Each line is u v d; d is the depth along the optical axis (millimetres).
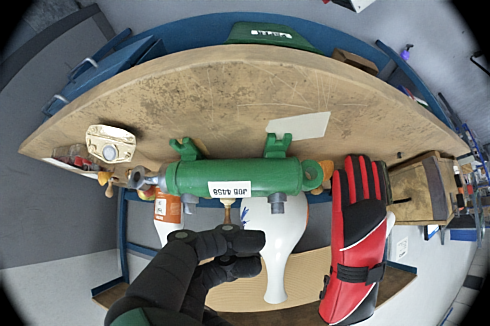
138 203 620
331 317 92
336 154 190
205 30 420
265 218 236
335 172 177
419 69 345
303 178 157
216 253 82
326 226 586
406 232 483
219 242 84
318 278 314
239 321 331
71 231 262
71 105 66
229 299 301
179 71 64
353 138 137
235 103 98
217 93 87
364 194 159
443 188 88
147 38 169
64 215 245
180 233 80
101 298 227
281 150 163
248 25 352
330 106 92
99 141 89
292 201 240
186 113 105
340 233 142
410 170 176
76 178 333
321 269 325
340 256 130
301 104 95
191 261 61
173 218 284
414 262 404
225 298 302
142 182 168
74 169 249
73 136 95
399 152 155
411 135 99
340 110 94
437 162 107
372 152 172
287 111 105
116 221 577
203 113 107
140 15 317
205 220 606
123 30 337
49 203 184
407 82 395
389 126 97
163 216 283
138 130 118
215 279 75
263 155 186
